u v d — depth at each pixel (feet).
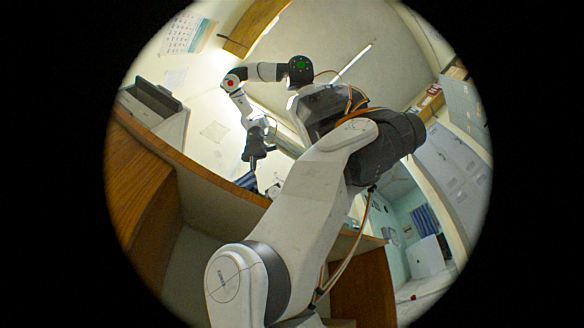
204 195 1.010
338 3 3.234
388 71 5.595
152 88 0.958
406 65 5.025
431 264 4.286
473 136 2.328
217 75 4.485
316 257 0.573
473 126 2.094
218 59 3.596
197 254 1.585
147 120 0.894
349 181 0.904
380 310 1.344
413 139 0.808
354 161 0.839
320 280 0.663
